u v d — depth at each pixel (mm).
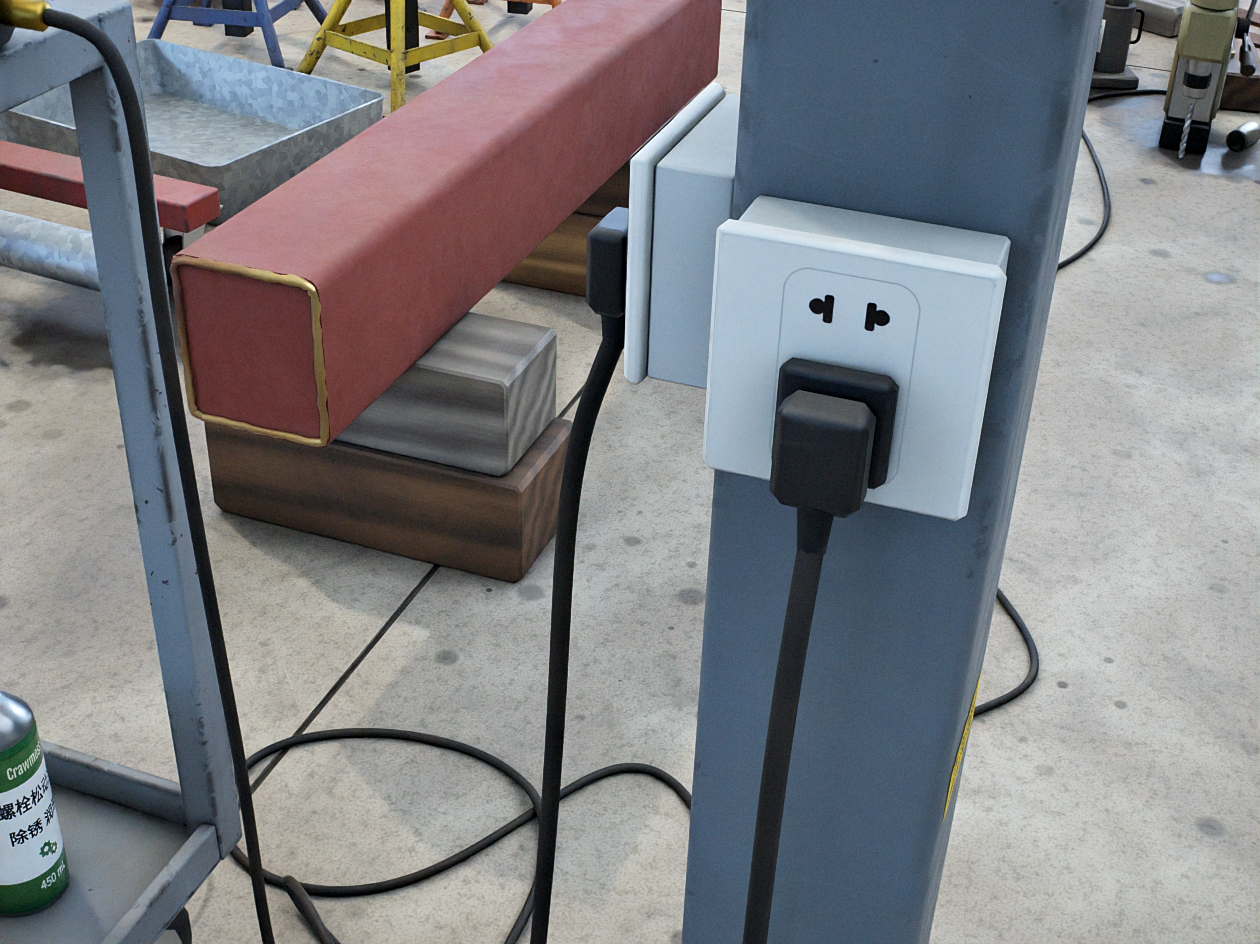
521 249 1881
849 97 471
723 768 621
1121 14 3303
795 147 484
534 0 3471
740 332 481
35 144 2738
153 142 2909
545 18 2164
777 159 488
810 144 482
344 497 1794
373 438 1750
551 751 714
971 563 536
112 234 924
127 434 1000
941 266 449
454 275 1713
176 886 1130
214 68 3038
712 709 608
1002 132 460
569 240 2364
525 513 1729
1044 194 467
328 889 1366
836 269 460
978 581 542
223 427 1807
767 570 567
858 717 585
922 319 458
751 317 477
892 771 592
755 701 599
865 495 477
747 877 646
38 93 820
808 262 462
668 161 517
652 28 2169
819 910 641
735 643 588
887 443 474
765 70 476
